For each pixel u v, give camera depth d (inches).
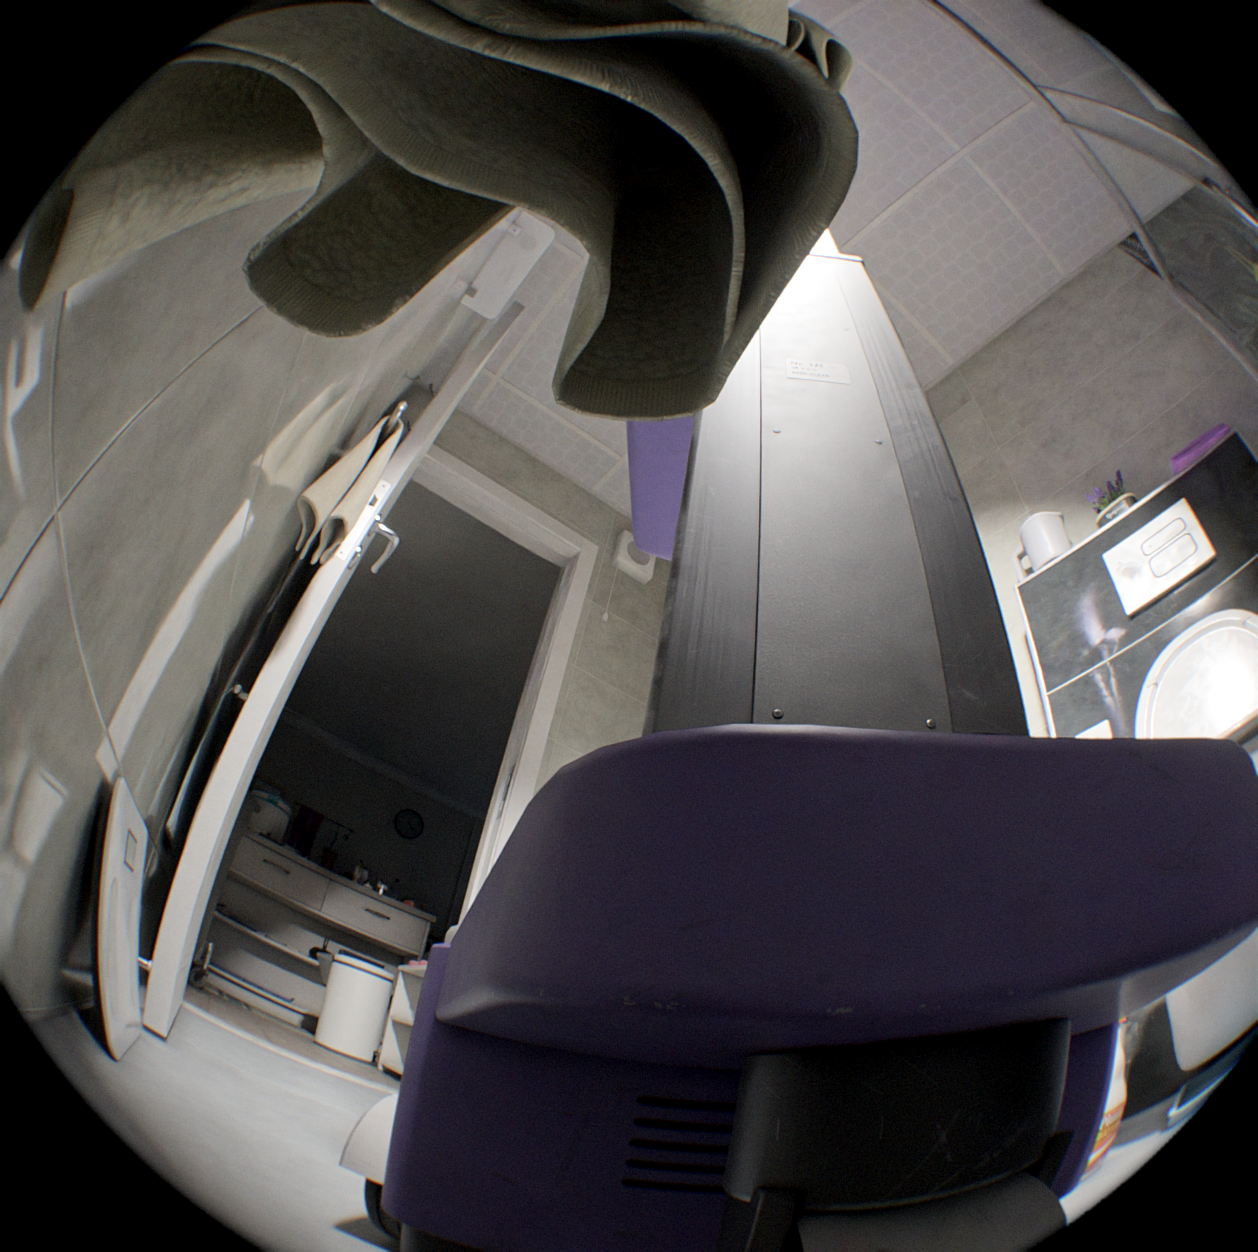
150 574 14.87
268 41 2.10
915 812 3.22
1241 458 32.01
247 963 100.05
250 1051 34.42
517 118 5.70
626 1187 6.53
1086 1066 6.62
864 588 11.65
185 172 3.18
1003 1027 3.50
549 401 96.74
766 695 10.21
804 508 13.19
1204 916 2.37
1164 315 47.56
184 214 3.78
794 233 4.74
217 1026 38.24
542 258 78.67
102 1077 7.00
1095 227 56.89
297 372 19.42
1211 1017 11.08
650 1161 6.86
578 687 88.49
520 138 5.36
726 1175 3.83
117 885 16.15
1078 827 3.01
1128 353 52.33
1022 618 49.56
